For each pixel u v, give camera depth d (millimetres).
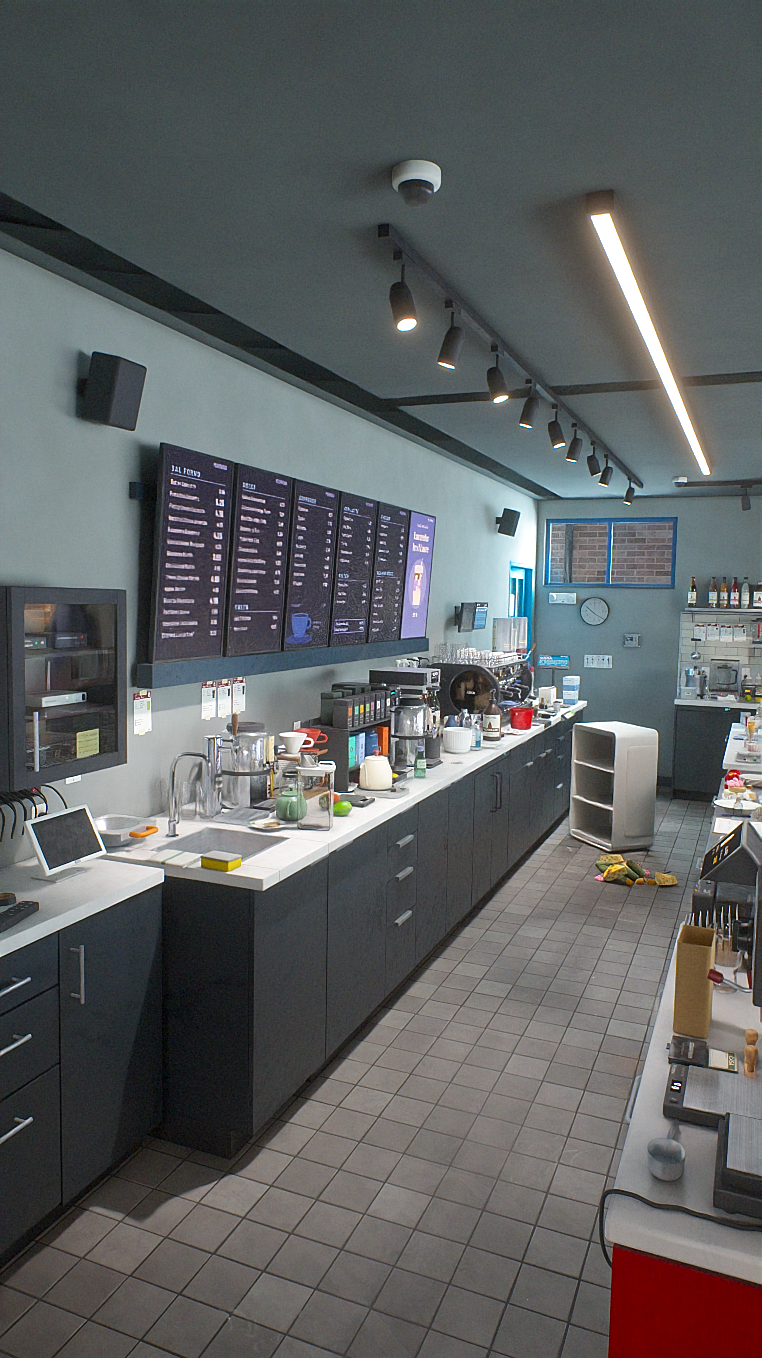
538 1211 2640
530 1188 2745
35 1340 2152
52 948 2382
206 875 2810
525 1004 3992
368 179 2183
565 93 1798
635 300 2859
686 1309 1309
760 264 2680
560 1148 2946
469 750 5056
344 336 3499
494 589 7771
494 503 7641
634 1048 3617
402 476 5688
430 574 5920
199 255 2692
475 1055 3537
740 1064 1794
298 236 2536
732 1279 1284
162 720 3508
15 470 2762
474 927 4922
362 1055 3520
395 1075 3378
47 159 2113
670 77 1736
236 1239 2503
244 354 3787
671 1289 1315
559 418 4987
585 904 5327
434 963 4426
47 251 2683
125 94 1831
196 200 2317
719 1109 1579
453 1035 3697
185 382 3539
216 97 1836
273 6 1549
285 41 1646
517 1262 2435
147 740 3428
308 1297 2301
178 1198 2666
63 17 1590
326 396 4550
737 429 5204
